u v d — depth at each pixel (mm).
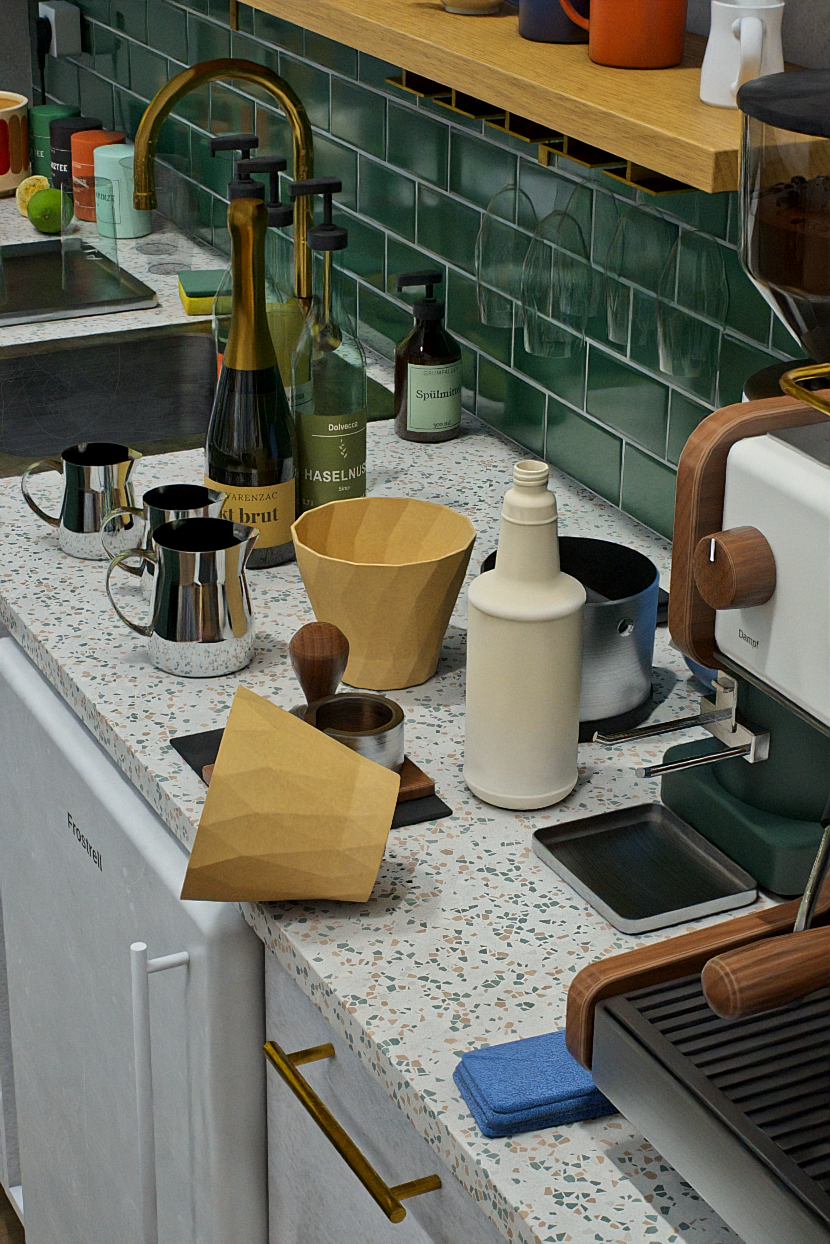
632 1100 1303
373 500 1996
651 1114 1285
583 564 1946
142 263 3112
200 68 2521
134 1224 2001
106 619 2063
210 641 1943
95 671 1966
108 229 3219
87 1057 2044
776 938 1124
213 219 3157
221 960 1694
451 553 1885
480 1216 1429
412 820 1733
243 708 1581
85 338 2798
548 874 1672
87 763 1909
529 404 2445
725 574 1191
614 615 1821
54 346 2770
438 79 1997
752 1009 1106
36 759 2023
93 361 2786
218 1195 1781
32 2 3691
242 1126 1761
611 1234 1311
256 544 2158
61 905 2034
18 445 2776
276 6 2274
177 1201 1871
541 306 2384
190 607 1934
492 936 1595
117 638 2027
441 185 2538
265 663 1986
